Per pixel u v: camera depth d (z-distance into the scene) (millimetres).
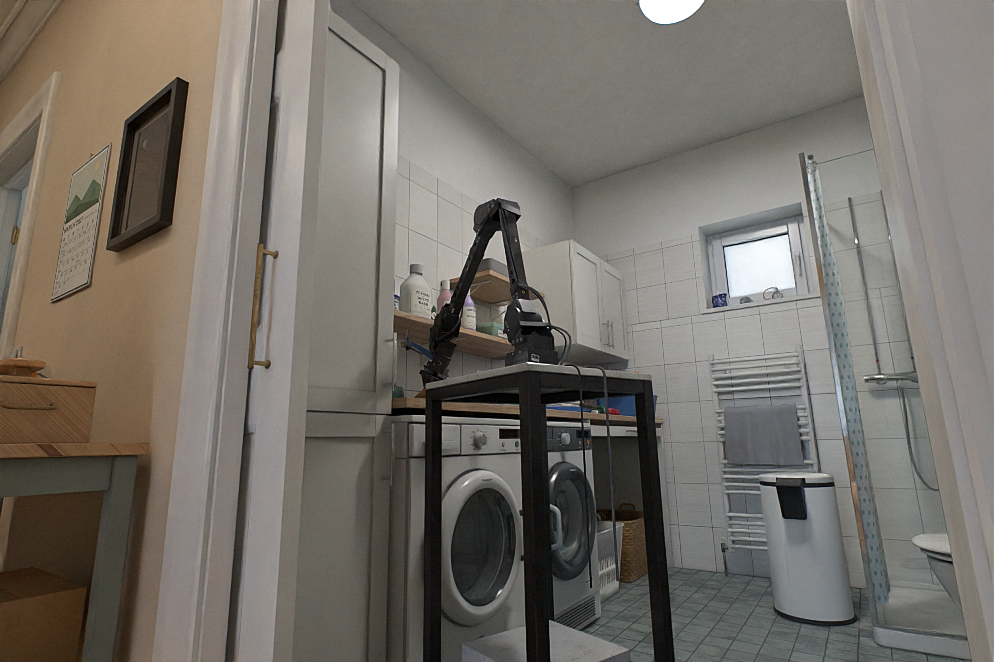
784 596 2281
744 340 3196
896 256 524
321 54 1115
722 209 3409
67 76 1982
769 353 3106
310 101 1073
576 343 2921
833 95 3051
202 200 1102
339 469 1351
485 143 3123
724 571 2986
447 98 2860
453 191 2774
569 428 2281
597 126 3305
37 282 1766
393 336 1513
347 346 1427
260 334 1029
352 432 1392
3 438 905
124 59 1627
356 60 1607
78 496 1277
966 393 374
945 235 396
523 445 1001
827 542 2233
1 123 2541
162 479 1052
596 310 3222
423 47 2620
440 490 1274
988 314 377
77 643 1019
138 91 1507
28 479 926
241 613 918
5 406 896
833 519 2266
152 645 971
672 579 2935
